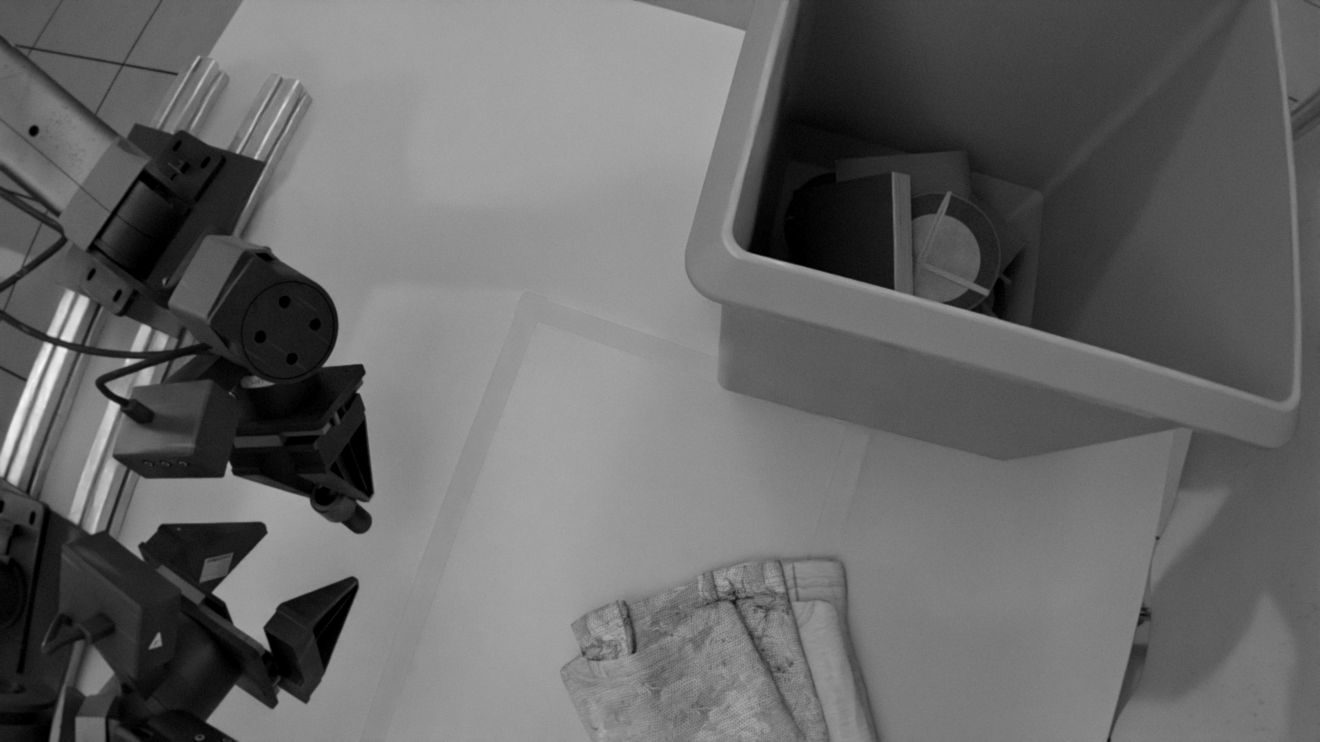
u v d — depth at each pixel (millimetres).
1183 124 490
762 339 476
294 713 627
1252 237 395
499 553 670
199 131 776
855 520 682
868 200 603
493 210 752
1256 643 509
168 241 417
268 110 744
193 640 412
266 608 651
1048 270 671
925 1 543
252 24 813
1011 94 608
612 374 712
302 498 678
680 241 747
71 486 672
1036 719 637
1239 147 420
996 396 460
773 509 684
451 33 807
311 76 793
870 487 690
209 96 770
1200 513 633
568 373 712
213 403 395
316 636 487
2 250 1537
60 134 361
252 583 656
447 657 645
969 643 655
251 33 809
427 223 748
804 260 663
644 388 710
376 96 786
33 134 357
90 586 331
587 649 635
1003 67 582
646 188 760
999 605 663
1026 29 537
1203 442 678
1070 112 604
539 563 668
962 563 673
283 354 406
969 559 674
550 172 764
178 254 688
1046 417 475
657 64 798
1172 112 507
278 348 403
